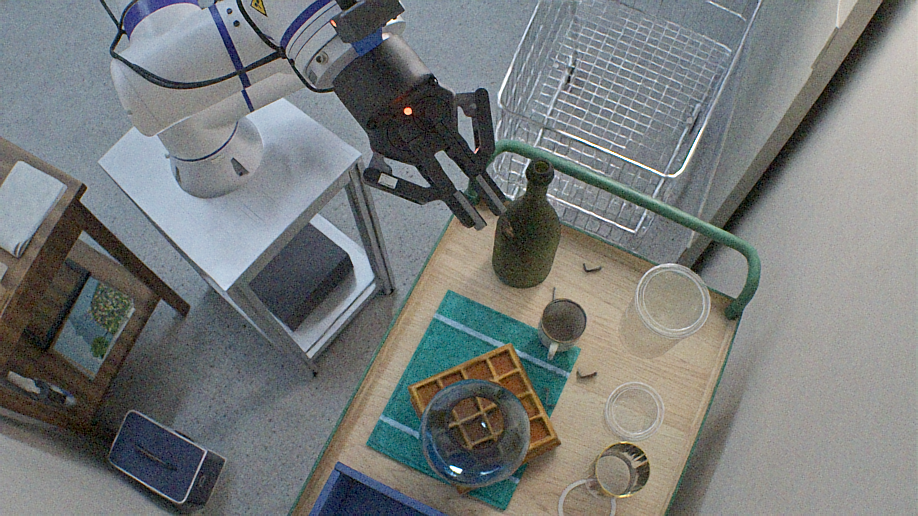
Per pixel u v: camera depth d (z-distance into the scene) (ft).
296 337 5.803
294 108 4.320
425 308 3.386
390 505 2.978
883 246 2.257
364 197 4.679
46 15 8.168
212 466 5.550
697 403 3.199
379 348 3.222
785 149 4.682
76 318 5.650
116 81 1.822
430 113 1.730
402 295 6.477
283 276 5.663
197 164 3.788
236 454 5.871
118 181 4.123
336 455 3.103
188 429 5.946
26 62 7.802
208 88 1.955
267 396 6.088
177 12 1.905
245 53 1.938
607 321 3.363
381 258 5.717
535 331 3.329
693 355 3.294
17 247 3.804
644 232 4.485
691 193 6.925
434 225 6.757
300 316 5.730
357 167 4.281
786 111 3.983
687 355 3.294
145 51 1.846
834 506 1.793
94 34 7.923
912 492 1.386
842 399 2.112
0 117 7.430
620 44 7.705
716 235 3.203
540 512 3.006
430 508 2.645
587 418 3.177
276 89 3.585
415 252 6.646
